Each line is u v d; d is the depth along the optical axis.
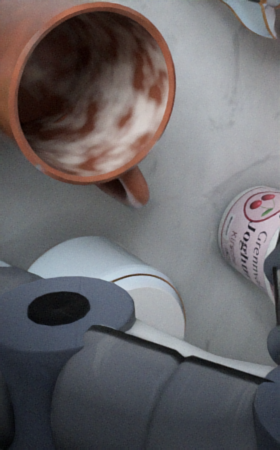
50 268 0.460
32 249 0.491
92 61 0.460
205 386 0.078
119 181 0.449
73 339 0.086
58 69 0.469
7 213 0.478
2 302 0.094
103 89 0.450
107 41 0.439
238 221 0.545
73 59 0.472
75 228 0.504
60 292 0.095
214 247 0.565
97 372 0.083
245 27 0.502
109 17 0.410
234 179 0.562
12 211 0.479
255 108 0.559
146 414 0.078
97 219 0.511
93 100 0.453
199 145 0.541
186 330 0.567
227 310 0.583
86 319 0.090
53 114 0.466
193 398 0.077
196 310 0.568
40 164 0.376
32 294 0.096
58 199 0.494
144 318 0.452
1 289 0.120
